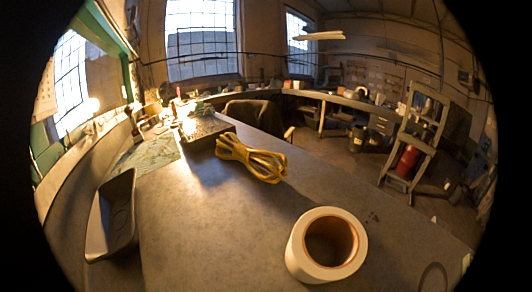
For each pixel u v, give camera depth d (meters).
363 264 0.128
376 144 2.241
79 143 0.147
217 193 0.297
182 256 0.157
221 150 0.441
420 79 1.924
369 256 0.136
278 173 0.277
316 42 4.089
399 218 0.175
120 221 0.173
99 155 0.299
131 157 0.446
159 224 0.204
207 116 0.693
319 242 0.186
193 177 0.344
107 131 0.388
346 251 0.132
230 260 0.166
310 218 0.159
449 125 0.587
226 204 0.270
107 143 0.394
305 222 0.155
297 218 0.235
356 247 0.112
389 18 1.447
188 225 0.216
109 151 0.405
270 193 0.296
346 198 0.262
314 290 0.114
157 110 1.321
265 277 0.142
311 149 2.200
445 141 0.722
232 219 0.238
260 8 2.154
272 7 2.293
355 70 4.039
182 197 0.279
